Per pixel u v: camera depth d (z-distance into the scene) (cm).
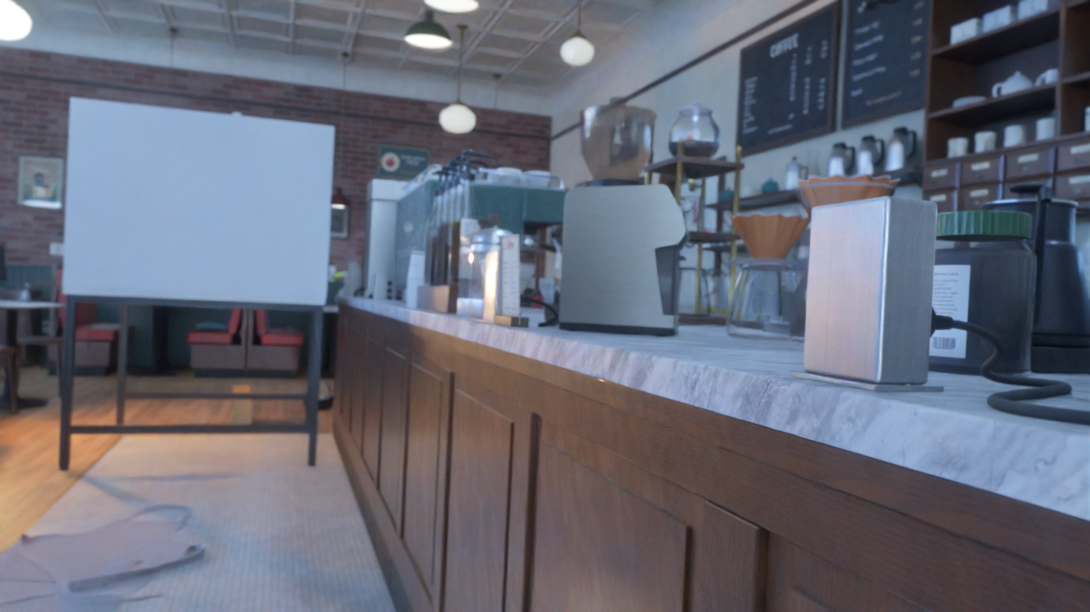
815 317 58.4
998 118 373.9
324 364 924.1
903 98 429.5
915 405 45.1
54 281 730.9
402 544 225.1
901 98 430.9
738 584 63.9
